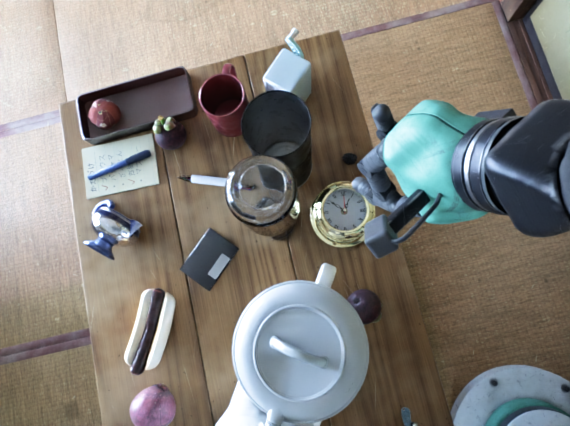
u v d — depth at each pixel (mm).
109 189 782
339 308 473
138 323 696
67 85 1628
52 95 1626
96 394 1411
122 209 777
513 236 1385
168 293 705
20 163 1586
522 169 201
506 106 1465
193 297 737
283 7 1608
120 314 743
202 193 770
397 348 693
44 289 1491
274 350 469
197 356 718
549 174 194
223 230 754
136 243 763
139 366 677
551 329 1324
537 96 1460
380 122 355
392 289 710
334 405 456
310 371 461
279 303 477
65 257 1505
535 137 209
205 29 1620
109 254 695
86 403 1408
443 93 1493
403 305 704
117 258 761
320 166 759
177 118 781
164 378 717
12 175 1580
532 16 1459
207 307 732
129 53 1629
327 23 1580
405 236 259
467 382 1318
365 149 758
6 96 1643
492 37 1513
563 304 1334
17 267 1514
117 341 735
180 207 768
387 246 268
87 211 782
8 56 1674
